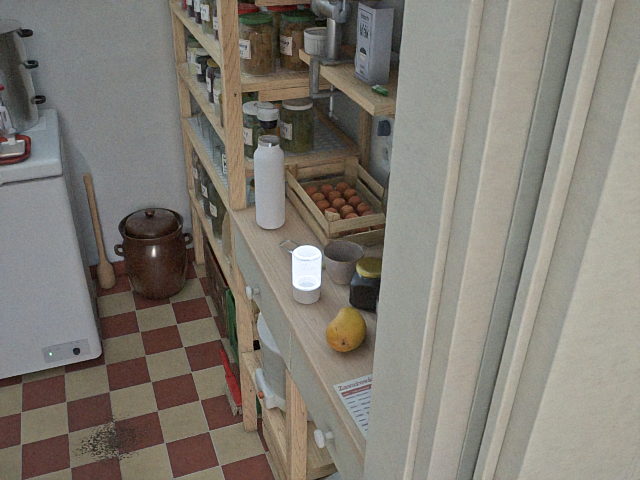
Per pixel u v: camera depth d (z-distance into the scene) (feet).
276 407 5.654
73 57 7.650
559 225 1.294
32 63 6.939
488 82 1.296
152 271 8.528
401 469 2.043
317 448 5.270
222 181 6.813
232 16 4.574
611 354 1.437
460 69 1.332
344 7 4.230
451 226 1.541
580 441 1.595
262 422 6.746
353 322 3.830
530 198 1.476
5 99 6.596
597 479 1.731
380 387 2.093
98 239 8.706
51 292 7.019
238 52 4.726
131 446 6.681
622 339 1.420
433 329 1.716
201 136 7.881
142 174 8.749
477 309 1.609
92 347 7.592
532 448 1.542
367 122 5.451
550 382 1.420
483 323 1.647
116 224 8.985
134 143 8.483
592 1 1.061
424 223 1.604
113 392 7.348
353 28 5.480
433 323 1.703
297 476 5.066
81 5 7.390
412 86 1.538
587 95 1.142
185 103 8.324
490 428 1.627
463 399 1.788
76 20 7.453
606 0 1.051
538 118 1.361
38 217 6.528
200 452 6.639
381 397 2.100
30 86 6.866
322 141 5.893
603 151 1.144
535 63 1.283
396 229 1.766
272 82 5.020
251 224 5.201
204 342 8.145
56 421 6.946
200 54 7.110
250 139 5.392
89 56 7.713
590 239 1.217
